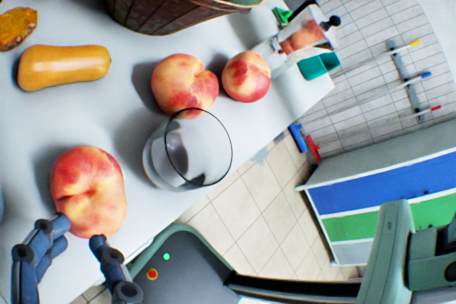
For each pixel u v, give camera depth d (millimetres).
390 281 362
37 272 118
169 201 331
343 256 1992
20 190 203
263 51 506
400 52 1390
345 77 1790
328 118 2061
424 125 1505
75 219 188
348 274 2401
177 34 407
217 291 1049
